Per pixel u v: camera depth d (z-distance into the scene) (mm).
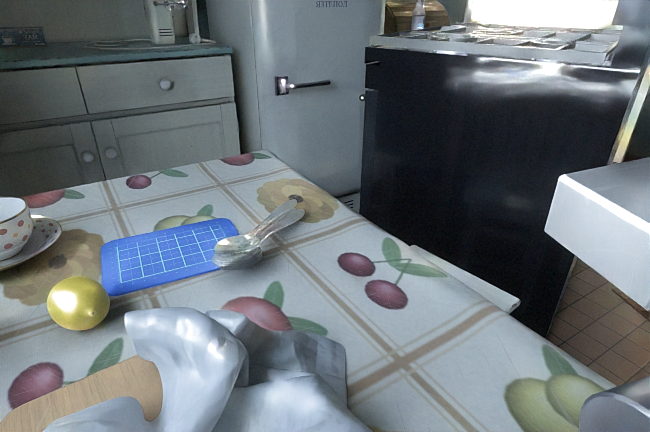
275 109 1545
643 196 119
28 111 1252
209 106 1537
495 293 984
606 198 120
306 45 1494
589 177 130
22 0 1470
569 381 377
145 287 496
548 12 2982
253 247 510
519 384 379
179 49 1420
